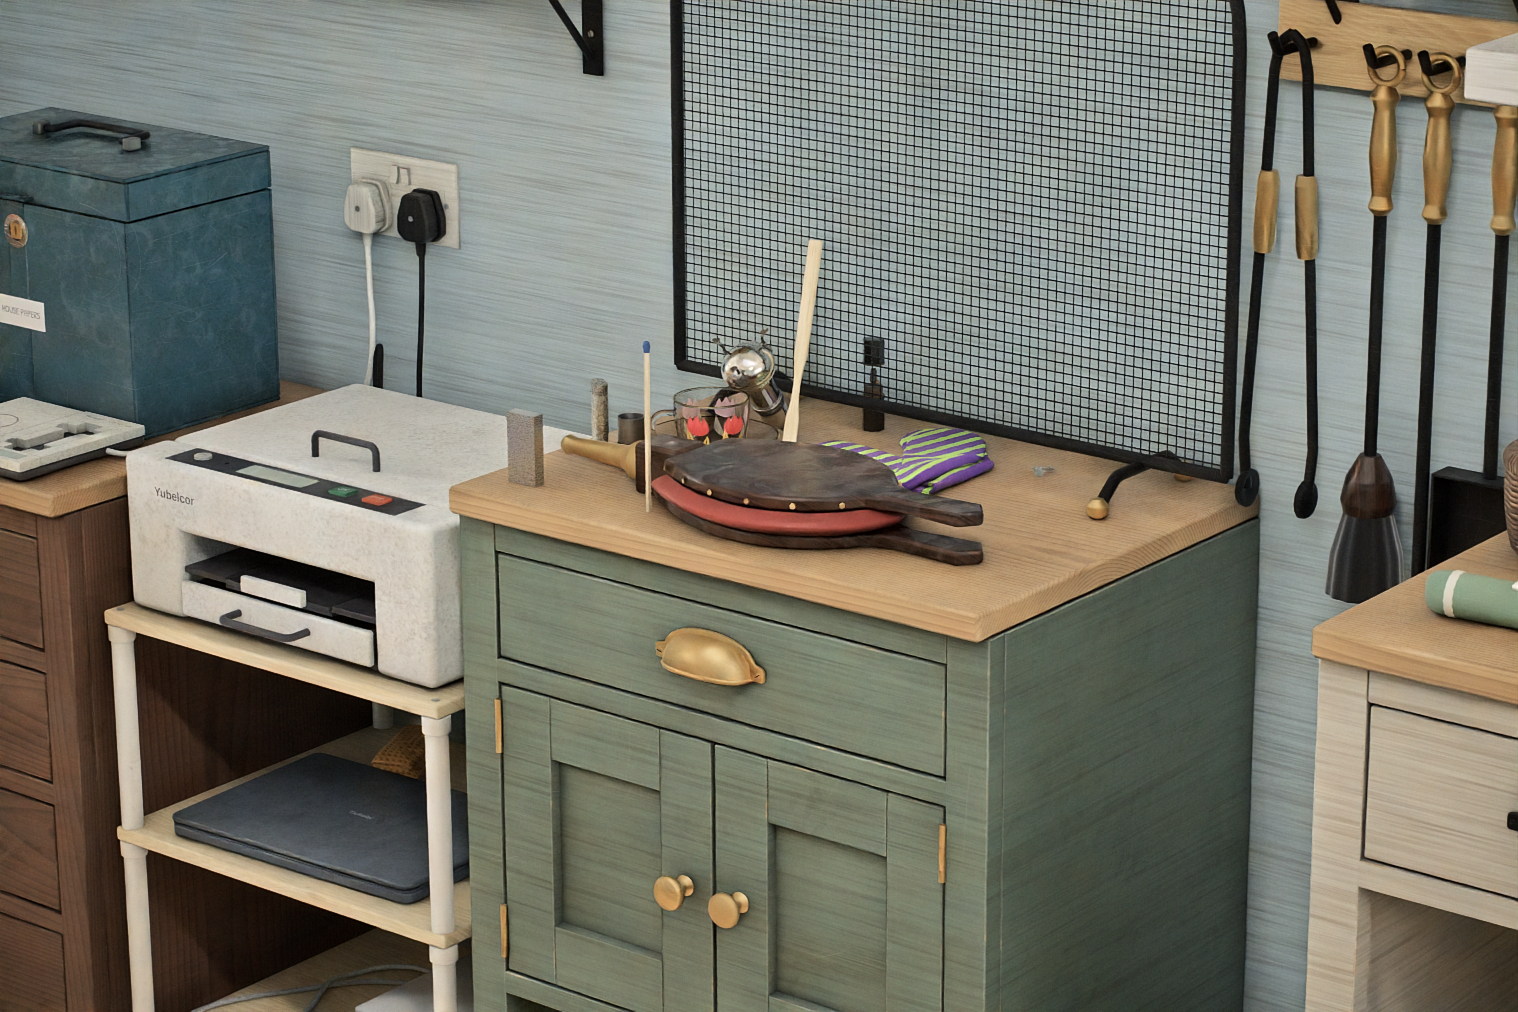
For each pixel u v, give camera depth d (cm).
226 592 370.0
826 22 347.4
